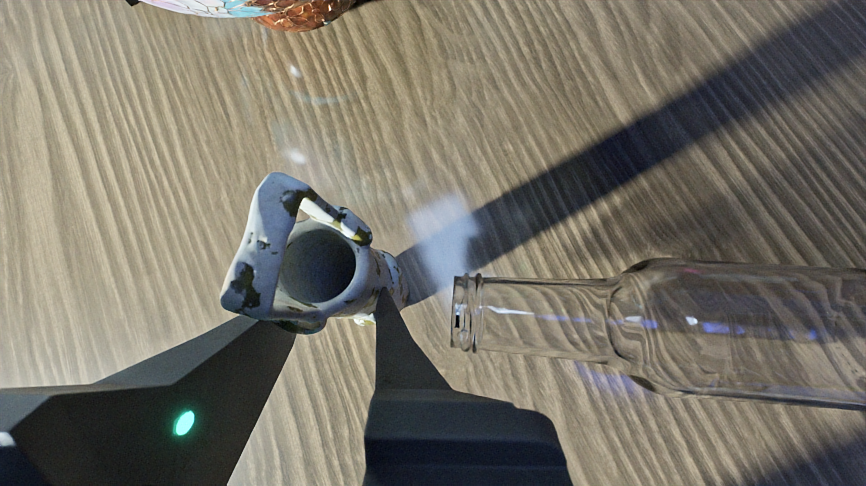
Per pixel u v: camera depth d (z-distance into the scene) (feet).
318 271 0.433
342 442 0.591
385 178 0.688
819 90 0.683
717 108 0.685
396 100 0.723
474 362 0.608
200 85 0.753
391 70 0.738
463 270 0.643
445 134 0.701
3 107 0.765
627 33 0.730
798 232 0.628
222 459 0.285
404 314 0.631
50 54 0.789
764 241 0.628
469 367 0.607
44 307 0.666
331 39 0.761
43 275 0.679
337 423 0.598
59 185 0.719
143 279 0.668
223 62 0.762
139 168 0.718
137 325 0.650
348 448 0.589
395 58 0.744
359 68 0.743
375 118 0.716
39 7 0.818
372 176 0.690
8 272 0.684
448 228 0.661
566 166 0.675
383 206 0.676
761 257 0.622
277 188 0.232
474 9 0.760
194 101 0.745
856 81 0.683
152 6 0.803
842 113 0.671
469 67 0.731
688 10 0.734
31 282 0.677
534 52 0.731
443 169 0.686
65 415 0.168
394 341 0.290
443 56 0.739
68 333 0.653
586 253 0.638
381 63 0.743
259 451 0.595
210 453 0.271
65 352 0.646
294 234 0.328
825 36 0.707
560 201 0.661
